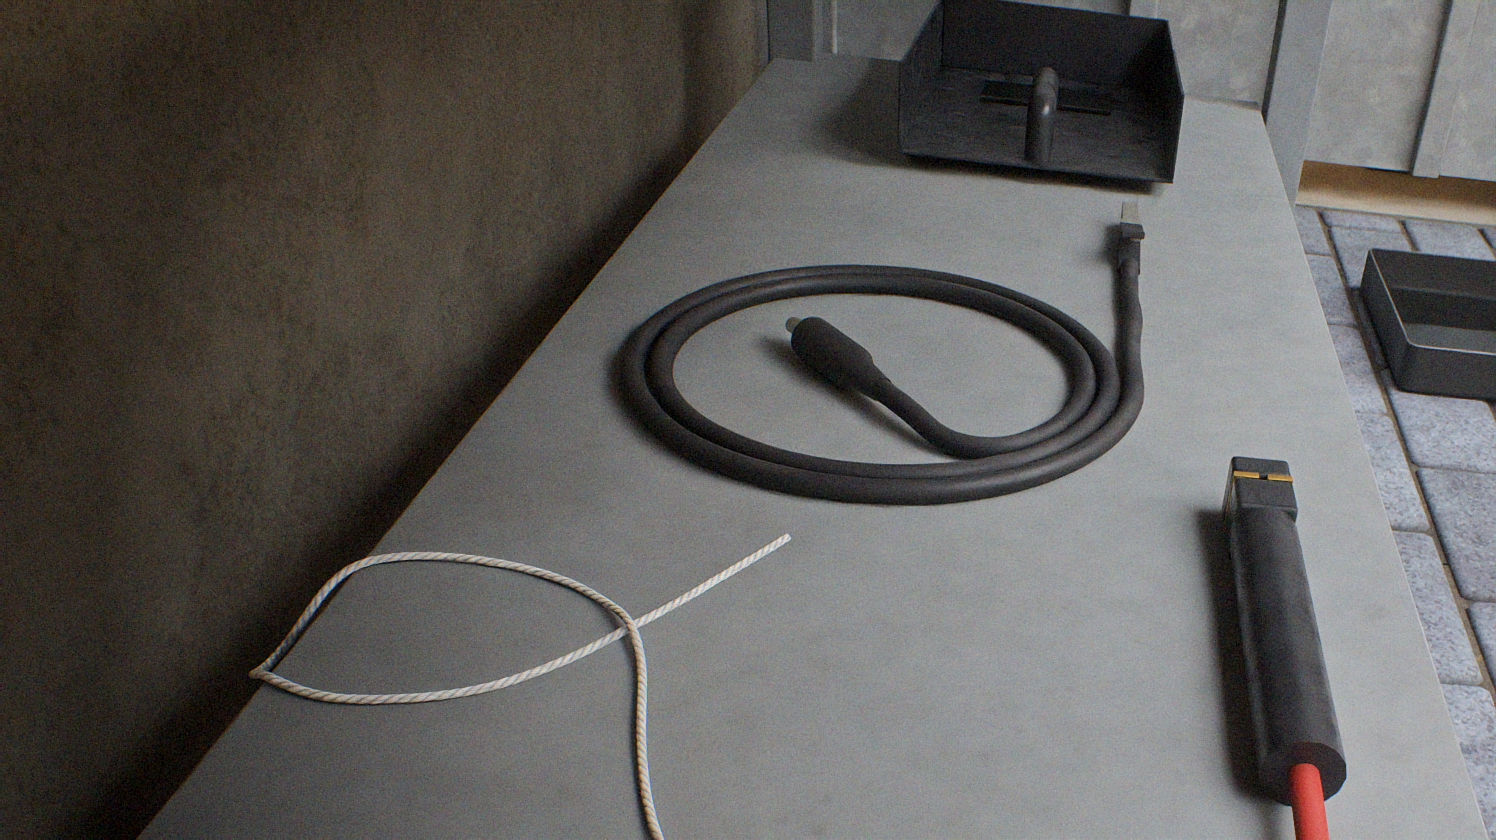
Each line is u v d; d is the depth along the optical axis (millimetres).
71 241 540
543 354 774
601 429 713
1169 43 1257
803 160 1091
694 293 834
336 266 740
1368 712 591
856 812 507
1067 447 737
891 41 1673
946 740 546
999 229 1015
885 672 576
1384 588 674
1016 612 622
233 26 631
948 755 539
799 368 795
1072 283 946
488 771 503
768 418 743
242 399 664
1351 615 651
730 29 1533
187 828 465
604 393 745
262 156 663
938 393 789
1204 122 1310
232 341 652
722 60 1510
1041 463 712
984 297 883
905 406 737
